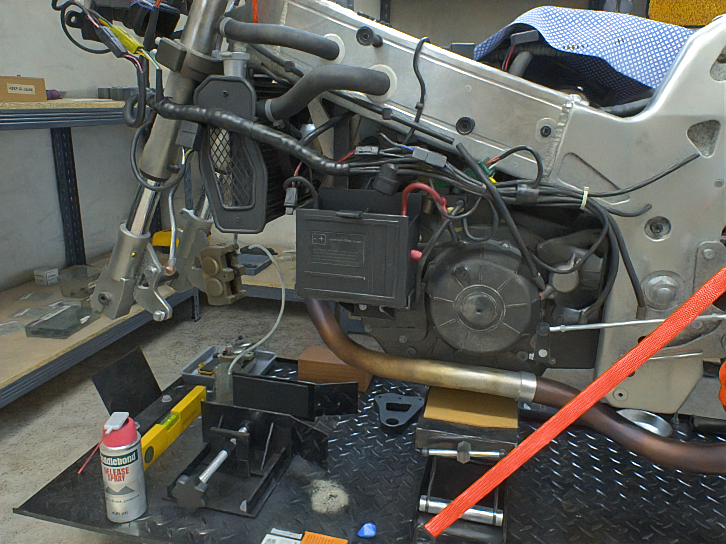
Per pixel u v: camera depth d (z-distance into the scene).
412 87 0.824
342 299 0.864
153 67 2.966
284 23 0.884
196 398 1.337
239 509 1.044
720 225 0.802
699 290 0.791
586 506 1.085
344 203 0.937
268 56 0.903
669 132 0.779
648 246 0.823
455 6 2.535
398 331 0.977
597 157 0.798
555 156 0.804
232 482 1.116
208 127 0.911
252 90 0.876
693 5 1.804
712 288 0.788
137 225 1.086
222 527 1.009
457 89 0.811
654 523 1.047
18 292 2.249
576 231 0.874
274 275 2.539
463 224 0.824
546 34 0.849
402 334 0.977
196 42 0.957
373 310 0.974
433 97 0.821
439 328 0.916
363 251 0.835
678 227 0.805
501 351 0.909
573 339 0.963
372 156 0.840
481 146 0.825
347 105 0.862
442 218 0.826
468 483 1.132
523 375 0.937
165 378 2.008
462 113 0.818
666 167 0.789
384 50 0.822
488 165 0.809
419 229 0.912
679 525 1.044
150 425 1.303
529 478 1.161
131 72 2.904
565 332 0.963
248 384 1.331
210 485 1.106
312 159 0.865
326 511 1.052
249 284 2.457
